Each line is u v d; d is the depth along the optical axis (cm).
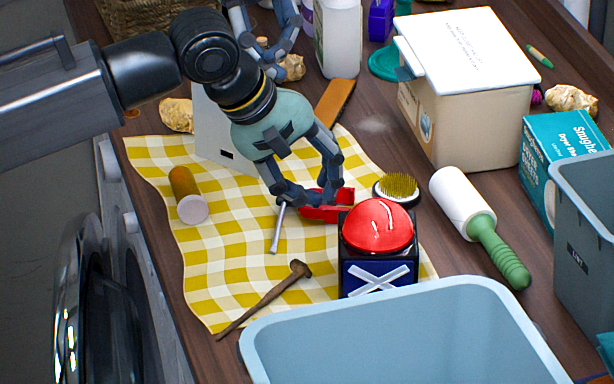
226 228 187.3
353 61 215.9
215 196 193.1
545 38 227.0
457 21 201.8
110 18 226.6
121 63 145.8
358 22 213.3
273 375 154.0
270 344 152.4
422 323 157.3
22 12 245.5
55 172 263.9
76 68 145.5
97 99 145.6
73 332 217.8
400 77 195.3
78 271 223.0
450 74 190.1
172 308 175.5
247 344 148.8
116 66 145.7
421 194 191.4
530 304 174.0
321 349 154.9
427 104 193.8
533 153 187.7
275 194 163.7
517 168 197.7
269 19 233.2
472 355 159.9
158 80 146.6
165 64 146.2
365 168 197.9
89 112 146.1
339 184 163.9
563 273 170.8
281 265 180.8
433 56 194.0
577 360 165.7
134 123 208.4
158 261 182.1
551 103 207.4
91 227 238.9
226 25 148.7
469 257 181.7
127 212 227.7
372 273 171.3
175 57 147.0
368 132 205.5
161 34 149.4
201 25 146.9
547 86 215.2
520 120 193.0
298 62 216.6
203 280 178.6
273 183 162.5
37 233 269.8
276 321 151.7
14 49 143.9
